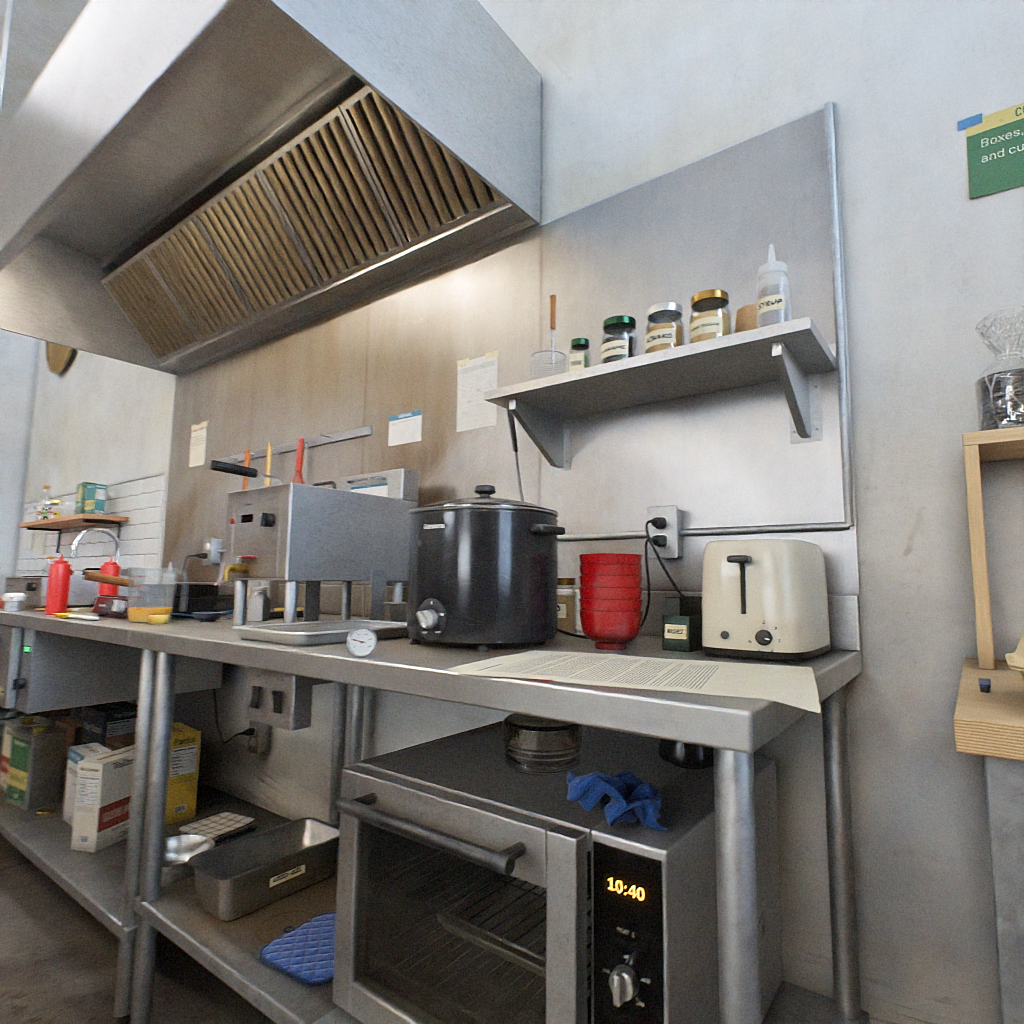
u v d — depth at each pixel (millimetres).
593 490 1494
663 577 1364
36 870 2117
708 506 1318
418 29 1327
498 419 1701
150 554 2962
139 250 2654
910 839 1054
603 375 1238
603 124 1588
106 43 1413
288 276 2174
